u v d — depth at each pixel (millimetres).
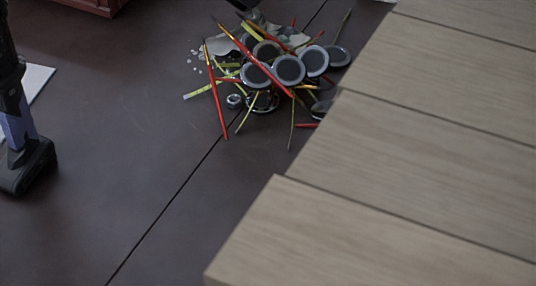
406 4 1110
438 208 911
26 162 1441
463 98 1004
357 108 1004
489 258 869
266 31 1613
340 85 1028
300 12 1686
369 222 905
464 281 855
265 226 909
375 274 866
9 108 1372
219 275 875
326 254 884
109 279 1335
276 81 1482
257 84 1481
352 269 871
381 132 980
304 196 930
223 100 1554
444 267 866
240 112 1536
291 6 1699
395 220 904
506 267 862
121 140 1509
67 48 1661
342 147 969
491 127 975
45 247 1378
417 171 943
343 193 930
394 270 867
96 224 1401
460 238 889
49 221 1410
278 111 1530
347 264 875
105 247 1372
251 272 875
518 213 901
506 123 977
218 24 1527
